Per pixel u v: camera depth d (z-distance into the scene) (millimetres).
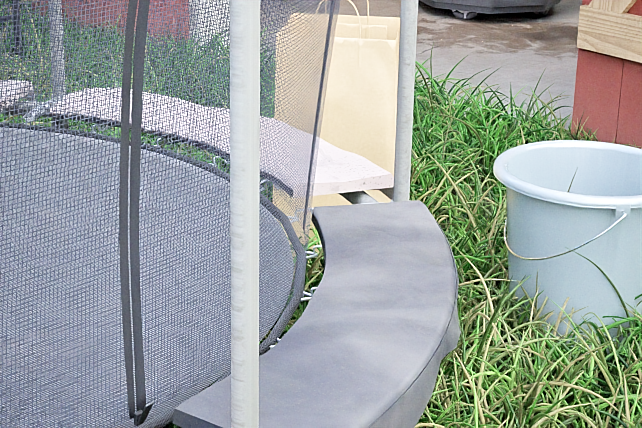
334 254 1510
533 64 3701
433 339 1302
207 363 1300
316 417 1139
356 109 2153
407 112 1681
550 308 1911
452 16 4325
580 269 1866
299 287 1472
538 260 1895
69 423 1095
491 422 1553
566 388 1706
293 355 1253
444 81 3159
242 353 984
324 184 1744
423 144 2745
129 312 1109
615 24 2664
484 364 1674
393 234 1561
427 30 4103
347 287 1408
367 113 2153
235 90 915
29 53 3485
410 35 1646
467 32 4087
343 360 1237
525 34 4078
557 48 3900
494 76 3557
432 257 1503
